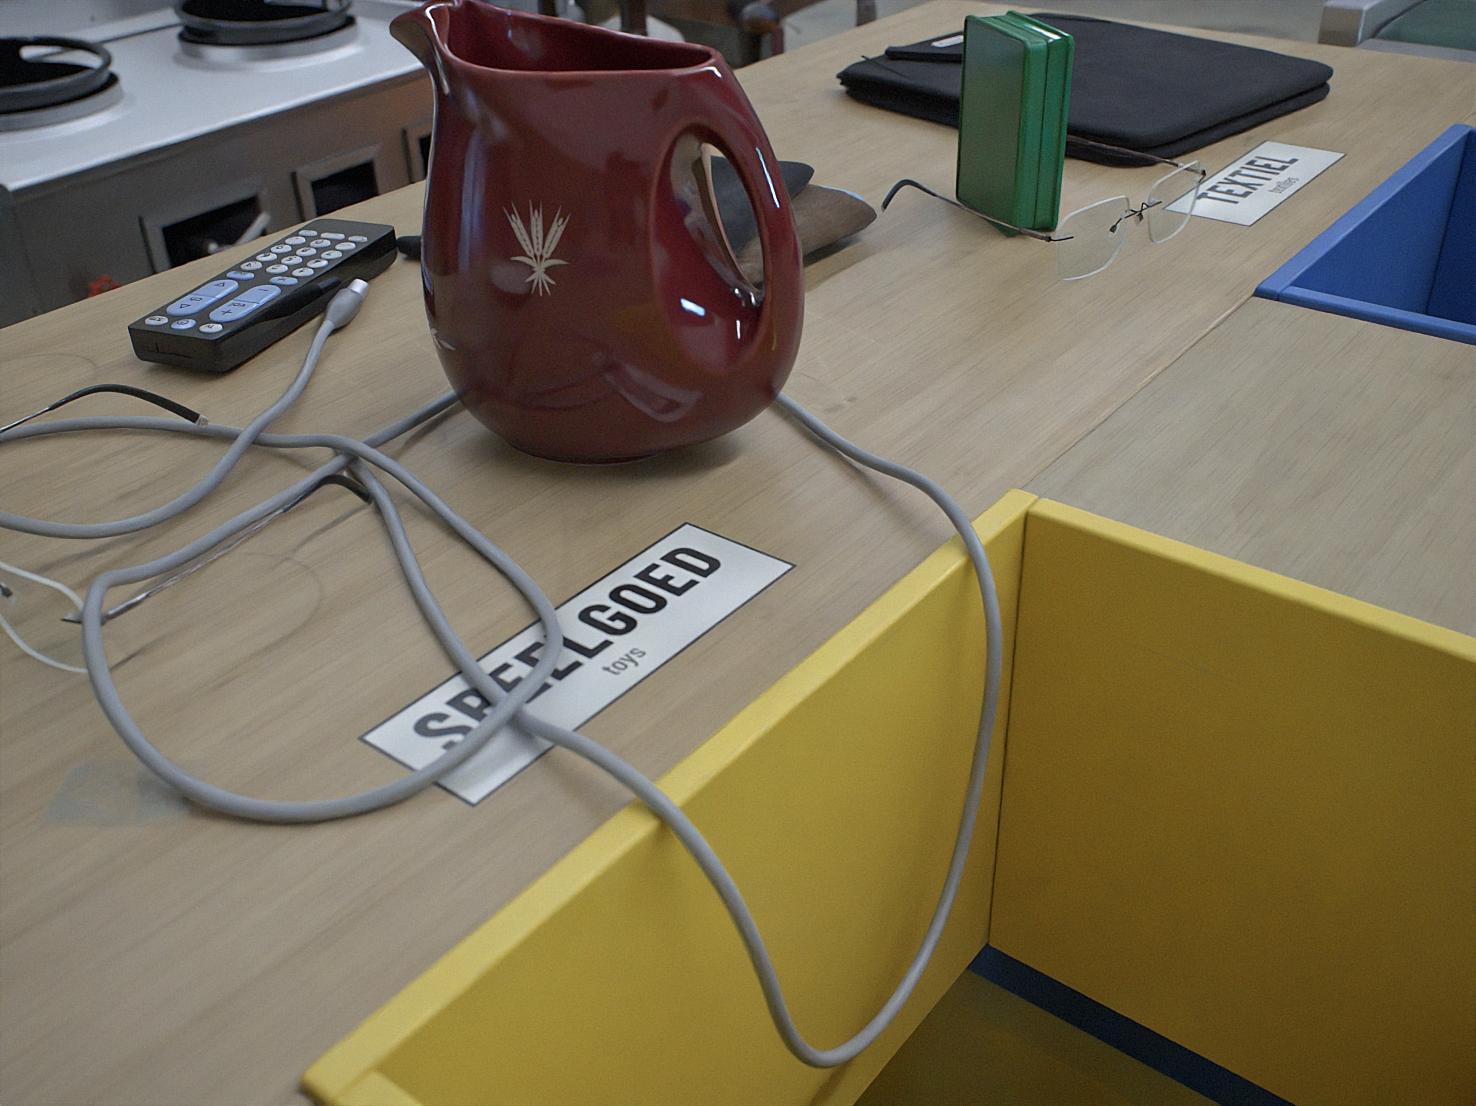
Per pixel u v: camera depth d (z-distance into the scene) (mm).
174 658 458
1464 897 472
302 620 474
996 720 557
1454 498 519
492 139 485
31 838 390
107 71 2093
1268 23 4838
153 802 398
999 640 485
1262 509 516
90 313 701
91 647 415
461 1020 341
